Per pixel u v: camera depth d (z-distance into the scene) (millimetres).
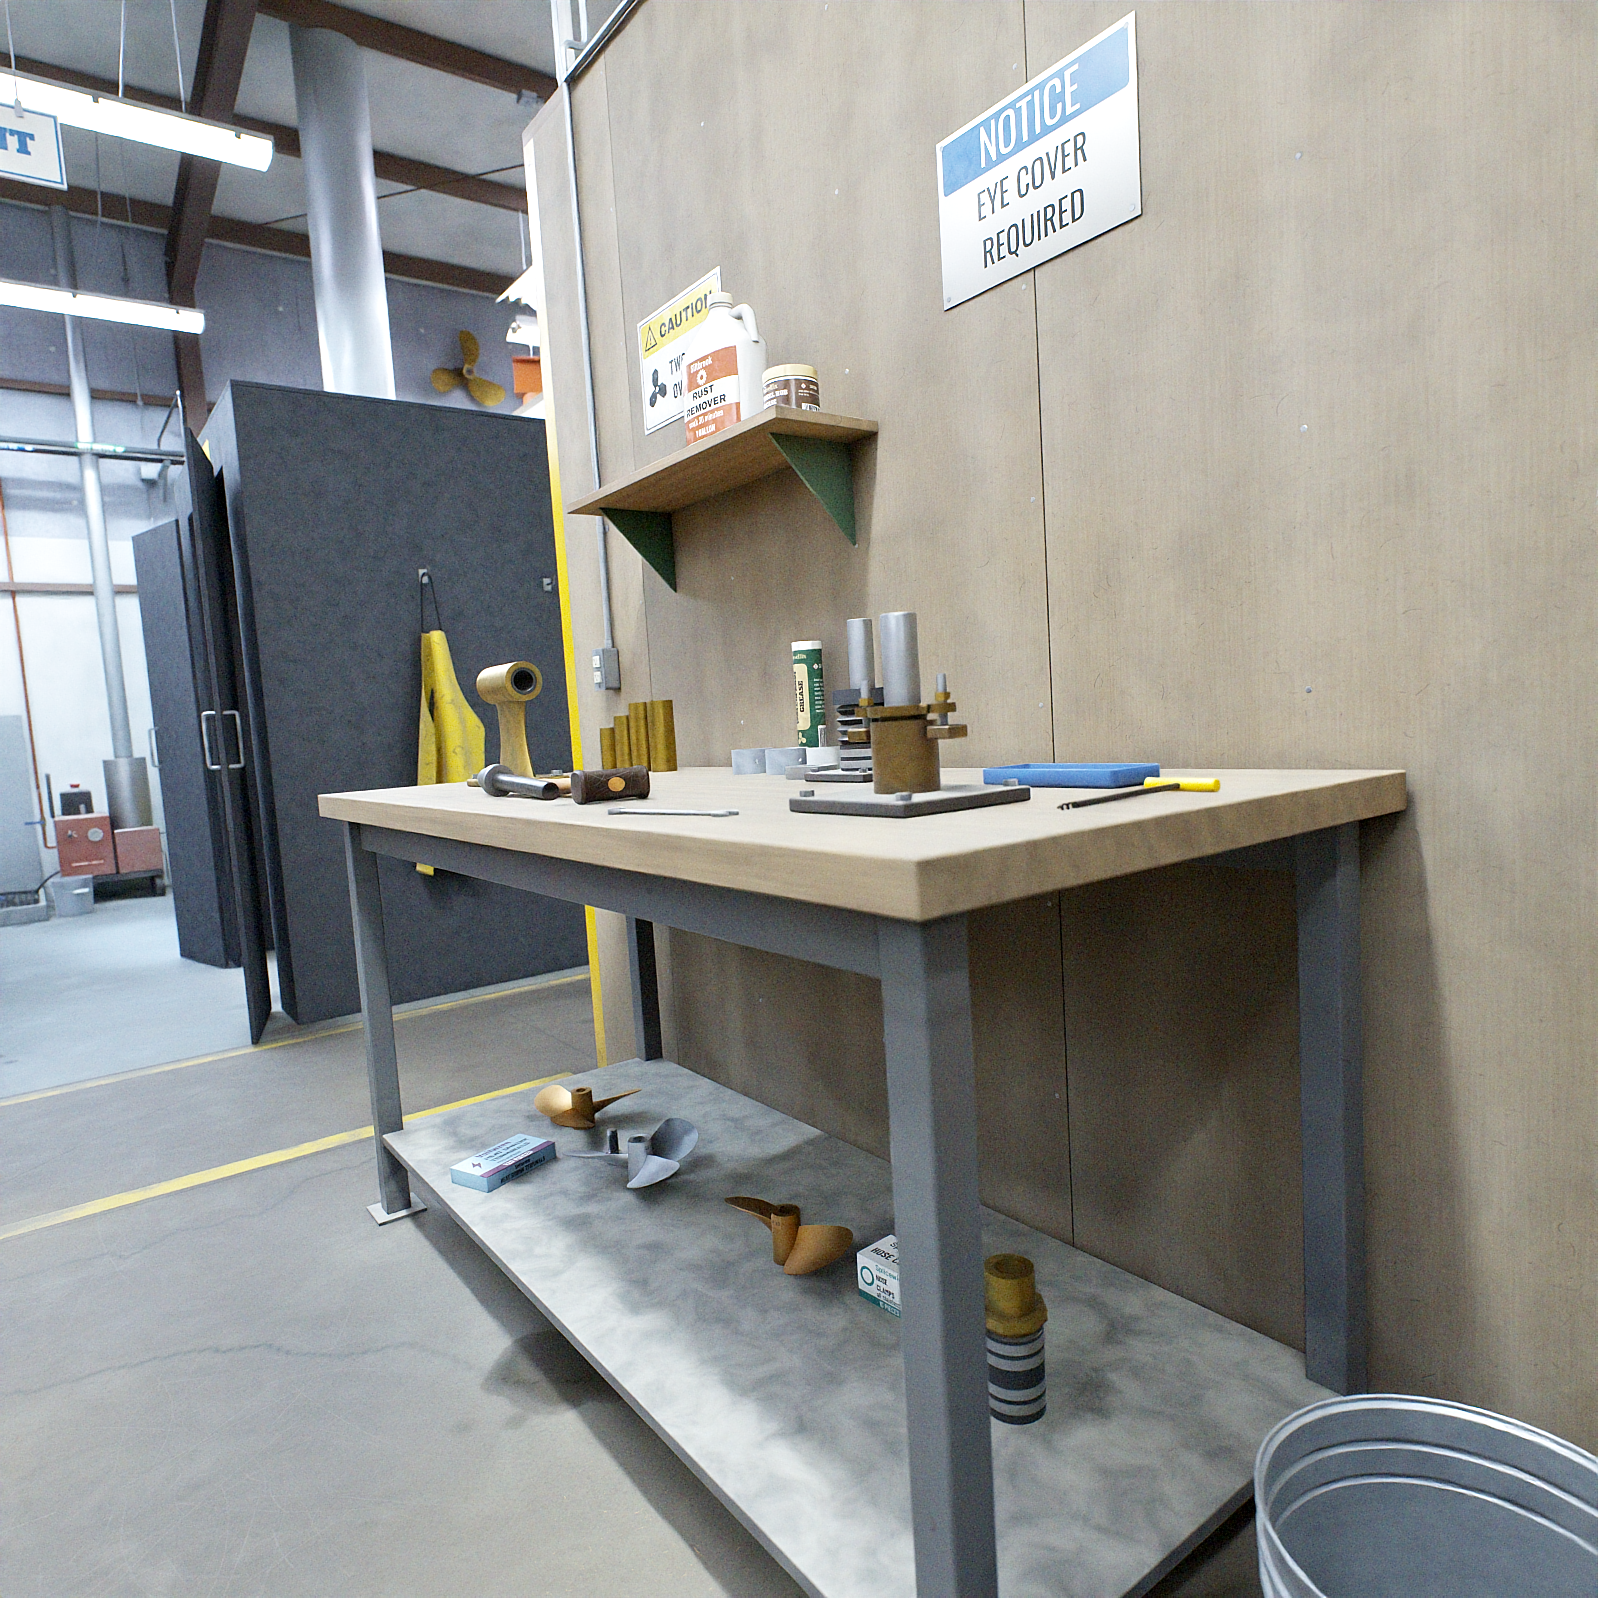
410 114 6940
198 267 7444
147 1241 2149
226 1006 4085
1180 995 1424
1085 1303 1412
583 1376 1610
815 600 1976
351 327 6108
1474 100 1045
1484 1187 1141
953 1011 786
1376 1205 1239
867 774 1483
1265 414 1248
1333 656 1213
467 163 7495
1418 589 1133
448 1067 3159
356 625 3809
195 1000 4216
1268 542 1261
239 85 5864
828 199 1831
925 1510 829
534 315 9513
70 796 7241
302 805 3720
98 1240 2167
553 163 2647
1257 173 1226
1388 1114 1216
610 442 2557
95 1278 2009
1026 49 1467
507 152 7441
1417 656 1141
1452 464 1094
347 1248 2066
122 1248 2125
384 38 6150
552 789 1536
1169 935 1429
